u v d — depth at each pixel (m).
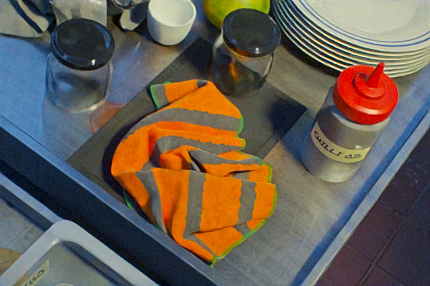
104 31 0.917
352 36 1.013
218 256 0.883
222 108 0.959
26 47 0.998
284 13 1.056
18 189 0.856
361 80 0.882
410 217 2.023
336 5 1.058
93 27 0.918
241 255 0.900
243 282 0.882
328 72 1.068
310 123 1.017
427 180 2.095
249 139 0.981
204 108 0.946
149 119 0.916
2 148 0.925
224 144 0.947
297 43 1.055
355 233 1.968
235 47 0.941
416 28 1.048
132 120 0.964
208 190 0.893
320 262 0.878
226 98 1.008
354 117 0.881
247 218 0.905
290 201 0.949
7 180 0.859
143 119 0.919
